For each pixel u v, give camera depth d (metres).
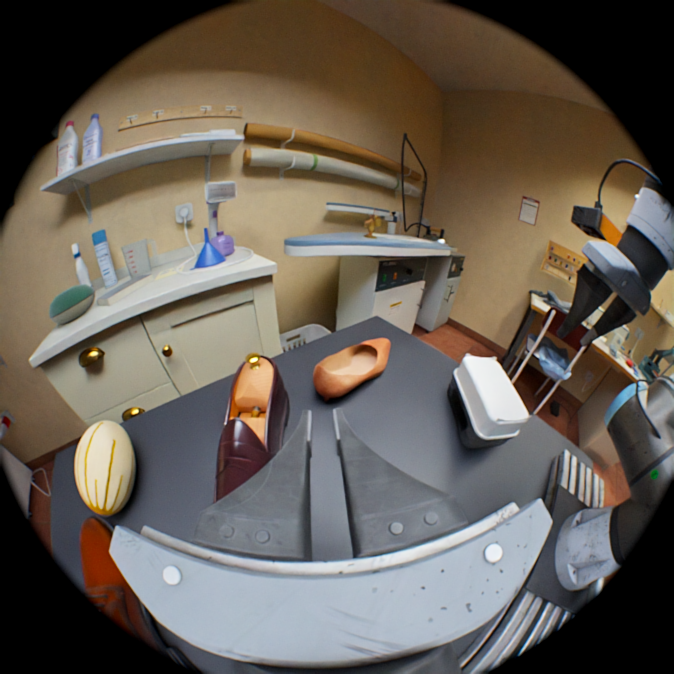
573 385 1.076
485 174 1.138
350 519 0.052
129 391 0.389
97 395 0.305
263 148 0.601
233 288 0.508
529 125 0.530
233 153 0.589
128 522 0.108
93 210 0.295
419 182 1.409
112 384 0.340
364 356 0.458
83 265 0.317
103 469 0.107
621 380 0.517
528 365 1.468
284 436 0.291
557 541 0.077
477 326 1.850
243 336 0.613
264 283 0.565
